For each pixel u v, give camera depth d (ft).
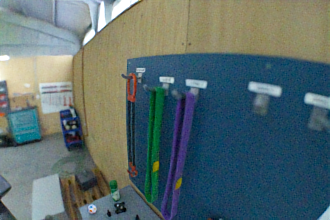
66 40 9.984
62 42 10.014
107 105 4.060
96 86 4.845
